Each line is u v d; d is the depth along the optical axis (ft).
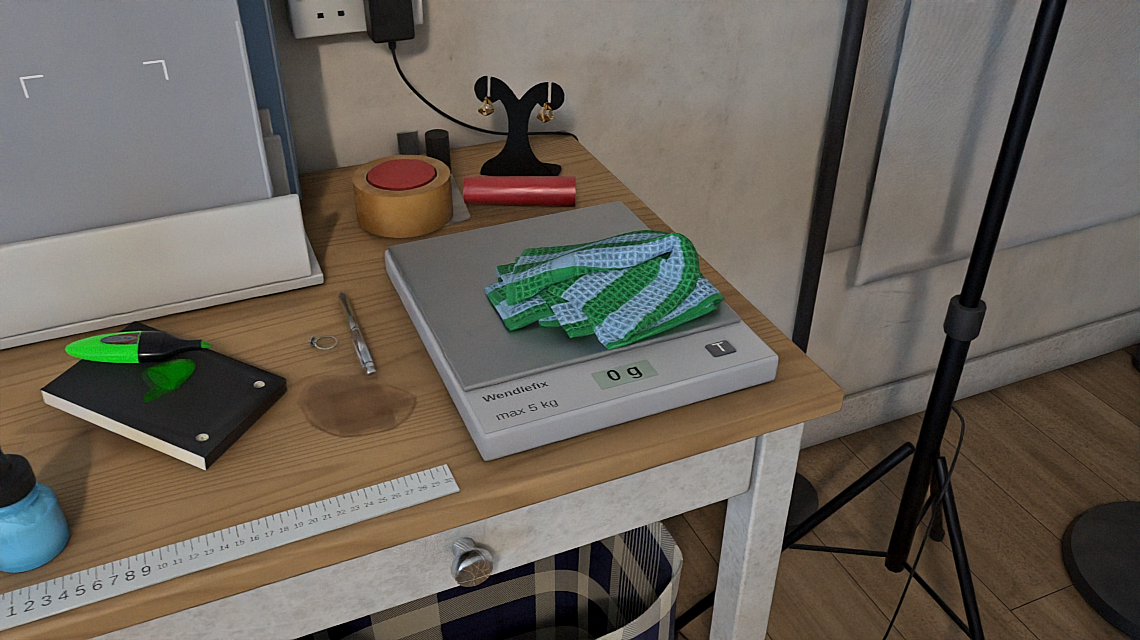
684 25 4.139
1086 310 6.533
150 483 2.303
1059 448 6.007
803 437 5.930
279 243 2.909
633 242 2.724
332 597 2.356
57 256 2.664
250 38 3.088
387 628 4.261
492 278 2.871
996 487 5.717
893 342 5.870
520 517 2.477
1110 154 4.932
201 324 2.868
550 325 2.648
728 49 4.292
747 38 4.302
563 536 2.584
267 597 2.271
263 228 2.863
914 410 6.256
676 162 4.503
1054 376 6.626
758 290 5.166
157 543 2.144
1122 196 5.160
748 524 2.884
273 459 2.374
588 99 4.140
